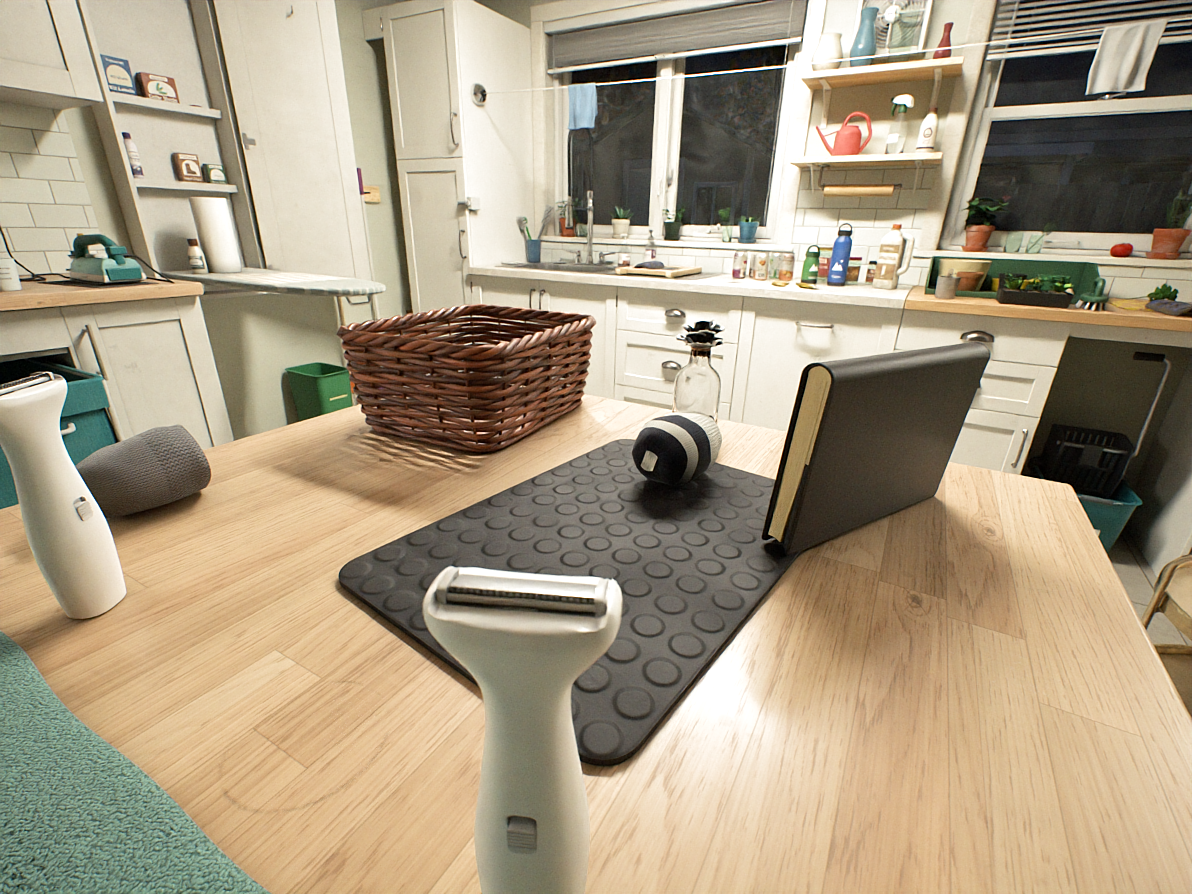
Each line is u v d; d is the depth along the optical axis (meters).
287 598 0.358
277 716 0.273
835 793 0.242
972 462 2.089
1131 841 0.226
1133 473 2.331
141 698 0.281
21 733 0.255
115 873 0.202
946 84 2.226
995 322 1.908
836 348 2.196
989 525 0.469
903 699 0.292
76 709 0.274
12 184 1.872
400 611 0.341
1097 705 0.291
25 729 0.257
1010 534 0.456
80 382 1.486
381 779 0.244
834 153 2.365
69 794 0.229
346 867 0.210
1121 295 2.165
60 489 0.310
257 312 2.656
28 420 0.292
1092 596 0.380
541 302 2.812
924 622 0.350
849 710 0.285
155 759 0.250
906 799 0.241
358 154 2.933
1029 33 2.075
